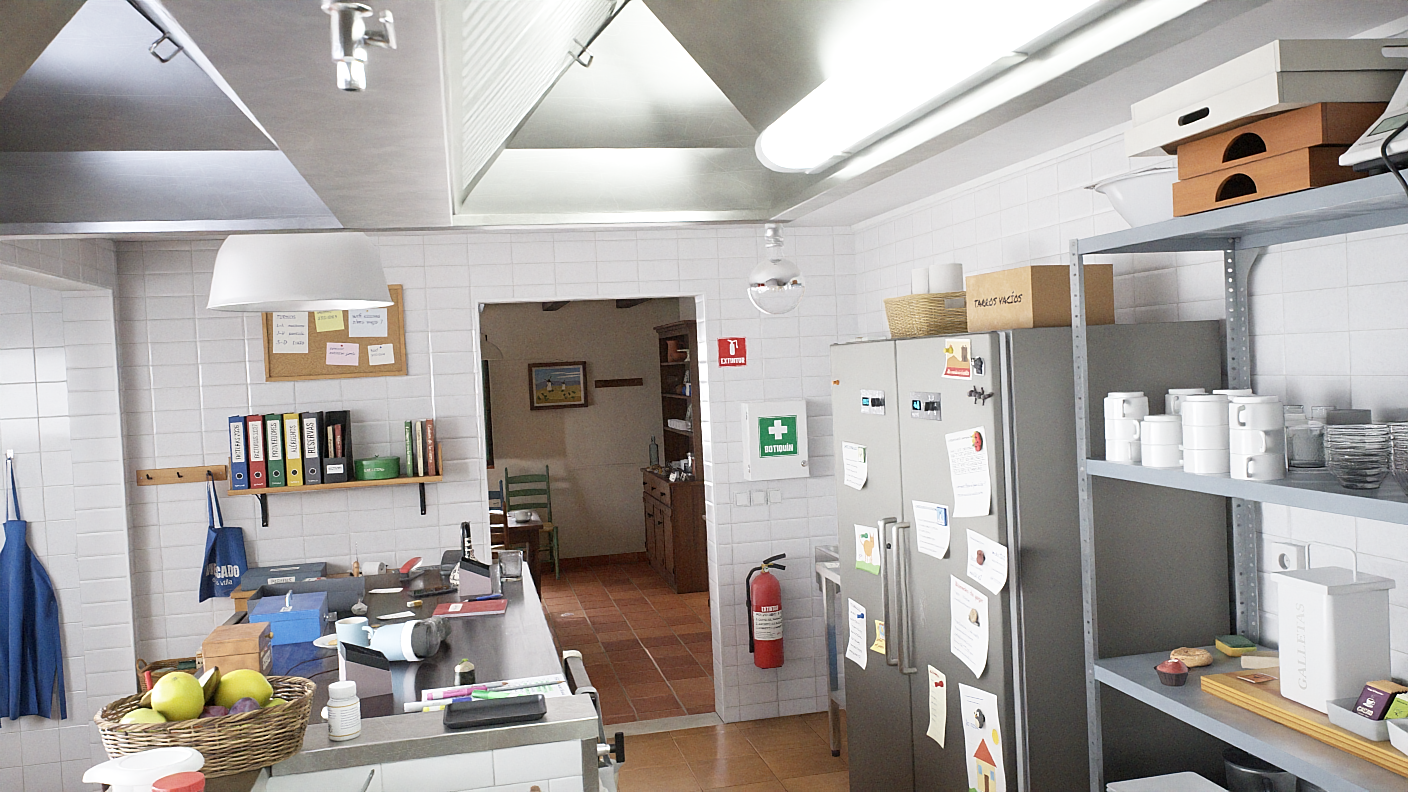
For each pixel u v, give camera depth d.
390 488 5.075
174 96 1.487
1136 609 2.798
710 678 6.238
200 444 4.892
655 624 7.582
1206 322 2.829
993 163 3.875
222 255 2.255
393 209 1.385
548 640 2.872
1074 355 2.706
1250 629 2.824
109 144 1.490
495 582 3.696
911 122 1.178
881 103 1.099
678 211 1.645
